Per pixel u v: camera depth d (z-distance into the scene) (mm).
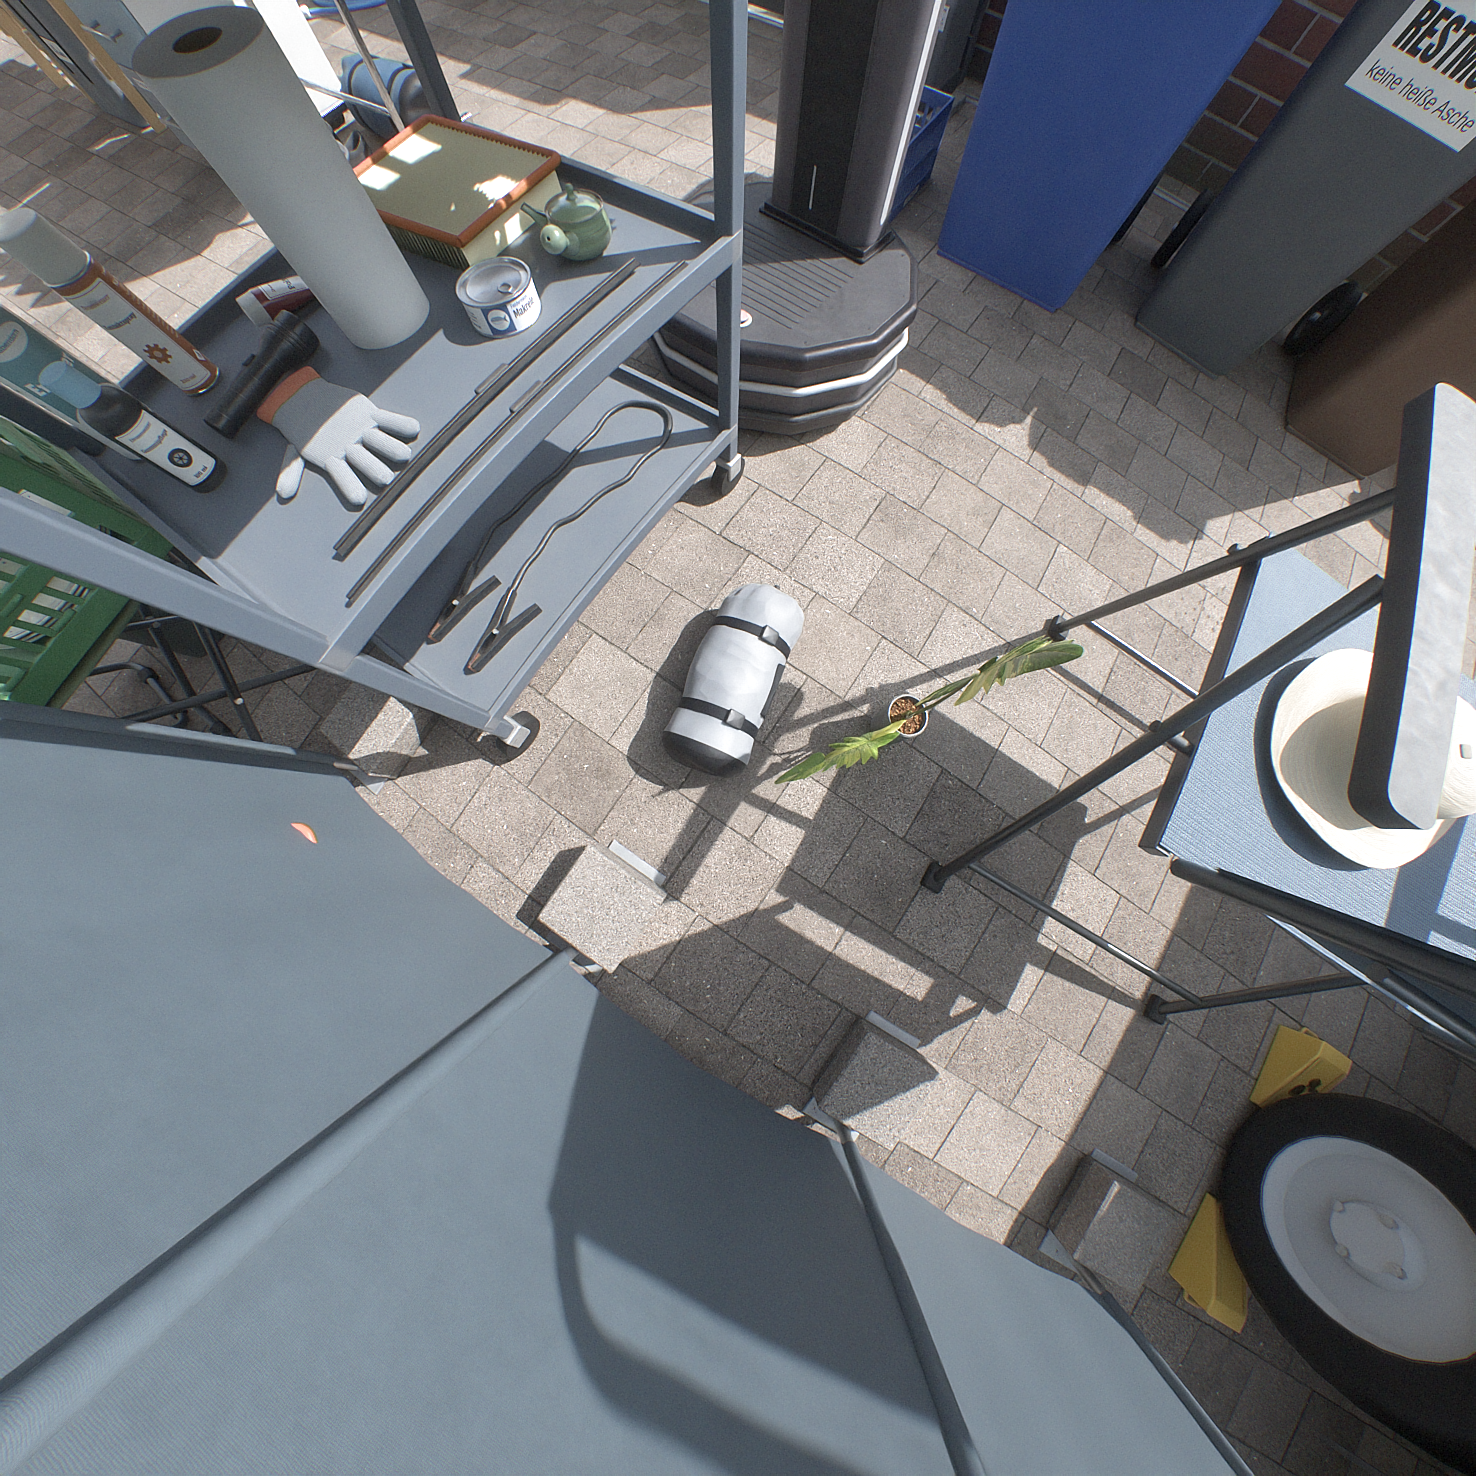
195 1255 173
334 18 1435
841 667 937
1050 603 977
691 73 1358
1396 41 564
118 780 402
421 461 434
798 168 753
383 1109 300
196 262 1153
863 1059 726
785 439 1036
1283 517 1051
